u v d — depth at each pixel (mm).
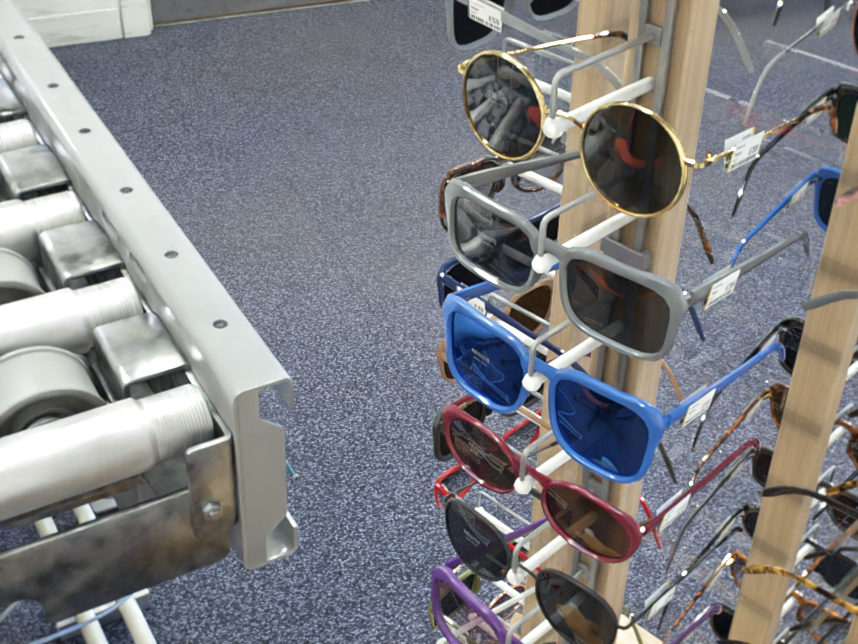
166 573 971
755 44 3534
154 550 948
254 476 950
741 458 989
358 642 1672
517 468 597
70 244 1091
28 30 1365
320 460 1985
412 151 2917
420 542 1834
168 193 2724
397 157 2890
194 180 2777
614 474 550
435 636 1683
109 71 3286
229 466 931
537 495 825
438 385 2157
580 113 487
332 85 3232
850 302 787
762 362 2231
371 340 2267
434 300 2382
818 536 1858
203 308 969
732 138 464
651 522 562
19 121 1250
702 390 545
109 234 1104
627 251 561
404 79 3274
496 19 667
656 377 611
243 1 3630
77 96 1245
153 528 934
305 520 1868
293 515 1877
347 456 1994
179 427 912
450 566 703
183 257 1024
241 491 952
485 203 536
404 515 1882
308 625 1695
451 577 689
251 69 3313
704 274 2480
